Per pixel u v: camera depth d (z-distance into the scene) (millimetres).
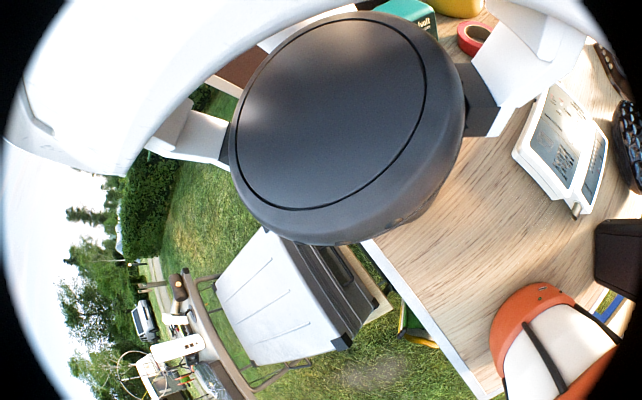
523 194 102
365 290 441
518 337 57
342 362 921
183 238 2329
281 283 349
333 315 305
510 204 109
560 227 74
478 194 127
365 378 825
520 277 96
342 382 892
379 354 813
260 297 381
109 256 17606
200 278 575
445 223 142
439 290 138
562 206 74
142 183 2005
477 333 109
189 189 2255
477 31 102
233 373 370
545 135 70
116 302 11185
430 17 99
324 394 921
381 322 838
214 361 377
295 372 1106
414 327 273
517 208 105
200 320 442
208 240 1812
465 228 131
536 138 76
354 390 846
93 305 7960
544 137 71
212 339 417
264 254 378
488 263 116
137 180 1913
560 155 62
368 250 176
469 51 115
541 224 88
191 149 58
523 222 100
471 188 130
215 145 64
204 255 1869
